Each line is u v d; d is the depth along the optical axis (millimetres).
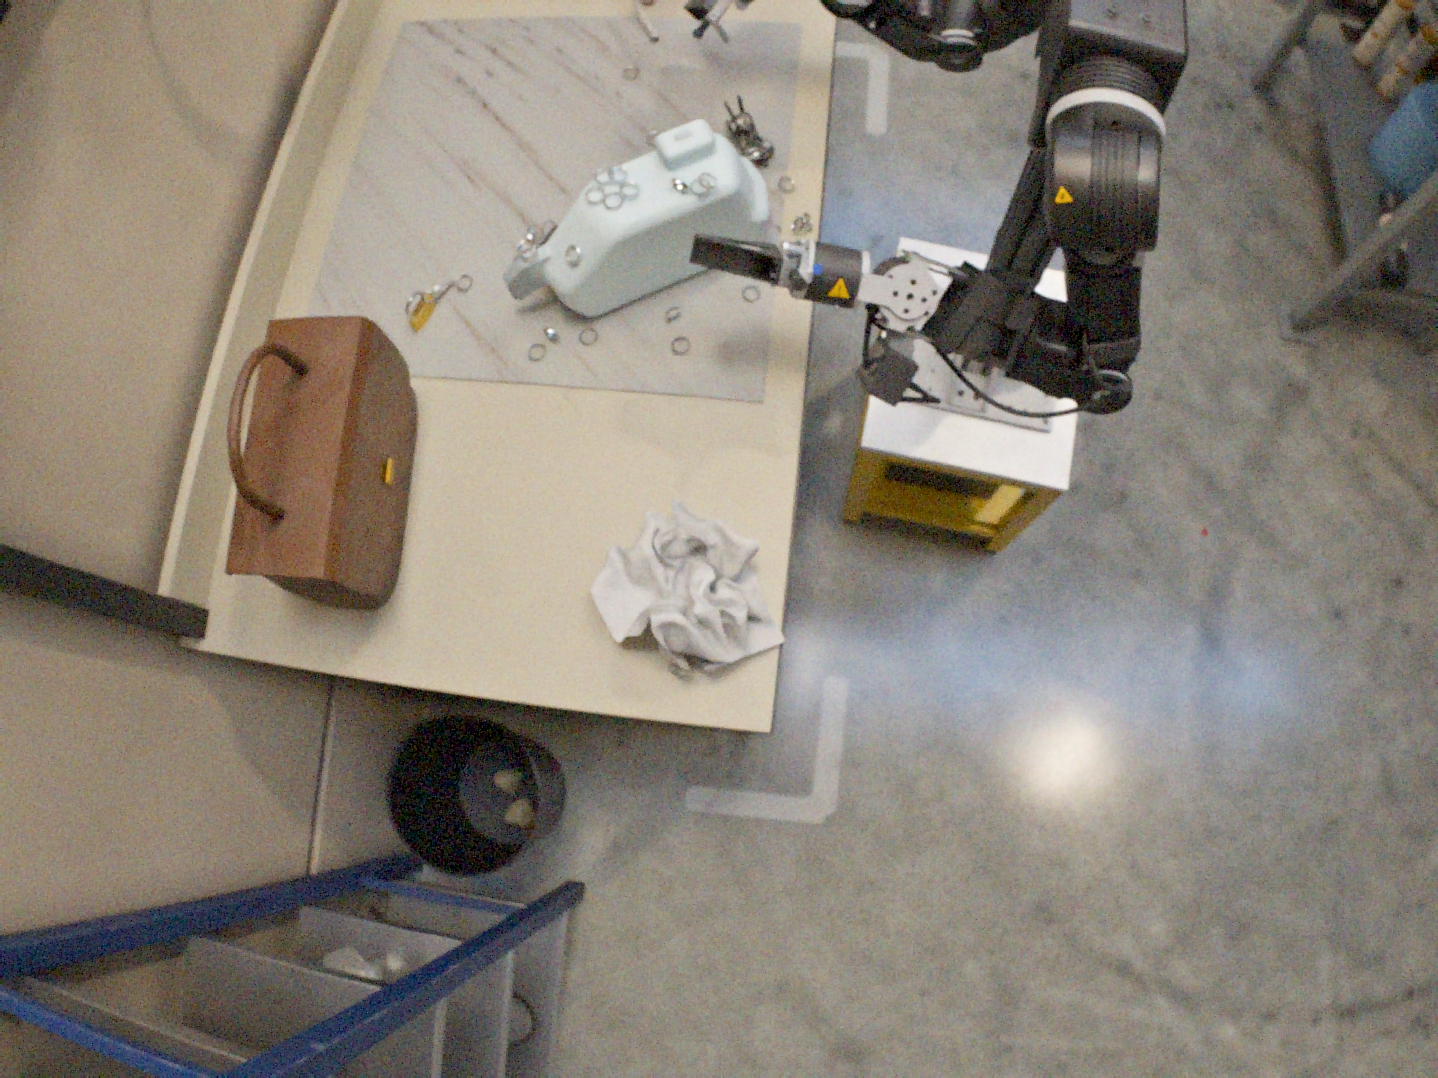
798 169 1090
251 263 1008
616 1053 1627
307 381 841
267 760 1207
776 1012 1636
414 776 1568
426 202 1100
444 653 967
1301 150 2046
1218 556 1810
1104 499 1851
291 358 810
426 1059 914
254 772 1171
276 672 1227
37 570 699
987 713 1759
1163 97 742
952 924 1663
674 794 1749
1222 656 1759
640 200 914
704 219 946
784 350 1033
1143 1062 1567
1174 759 1715
